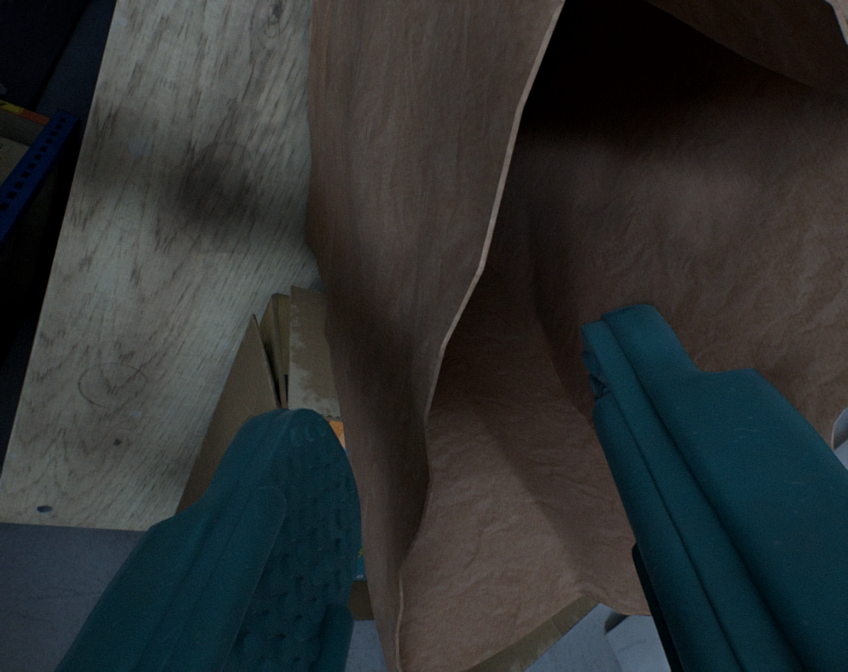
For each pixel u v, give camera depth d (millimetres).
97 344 492
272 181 444
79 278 450
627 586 259
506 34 85
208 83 389
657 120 274
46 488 578
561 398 371
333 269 303
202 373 542
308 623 73
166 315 492
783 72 129
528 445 323
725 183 240
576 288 348
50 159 975
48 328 470
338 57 251
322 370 430
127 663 50
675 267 269
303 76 403
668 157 267
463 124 109
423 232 138
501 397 353
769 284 221
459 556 262
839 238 197
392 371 182
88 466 575
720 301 246
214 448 510
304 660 70
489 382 360
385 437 202
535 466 304
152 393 540
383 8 166
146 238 445
